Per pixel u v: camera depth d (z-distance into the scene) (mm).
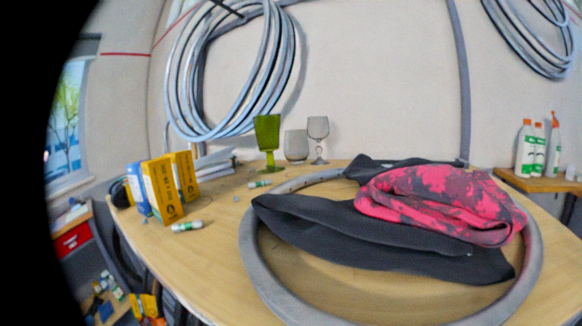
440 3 429
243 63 667
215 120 777
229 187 384
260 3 486
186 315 245
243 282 129
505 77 450
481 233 120
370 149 656
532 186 331
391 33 522
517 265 108
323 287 132
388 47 541
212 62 698
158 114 910
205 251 161
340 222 188
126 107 720
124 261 598
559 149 336
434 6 441
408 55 534
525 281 70
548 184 323
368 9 507
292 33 505
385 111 609
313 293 126
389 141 634
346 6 518
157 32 734
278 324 94
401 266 130
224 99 735
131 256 337
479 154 564
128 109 748
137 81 764
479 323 59
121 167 748
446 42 482
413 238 157
